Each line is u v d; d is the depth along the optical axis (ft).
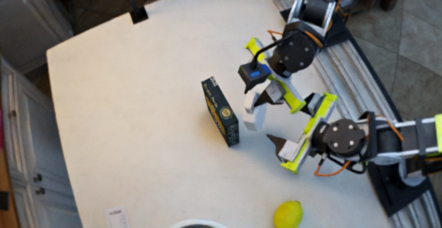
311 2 1.829
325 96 2.232
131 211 2.980
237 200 2.953
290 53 1.823
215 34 3.585
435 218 2.596
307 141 2.069
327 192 2.910
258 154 3.088
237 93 3.319
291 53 1.821
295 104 2.076
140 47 3.602
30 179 3.988
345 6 6.603
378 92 3.109
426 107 6.080
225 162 3.085
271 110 3.230
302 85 3.299
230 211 2.923
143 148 3.189
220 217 2.910
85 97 3.438
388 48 6.627
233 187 2.997
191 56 3.508
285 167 2.071
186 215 2.937
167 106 3.325
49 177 4.653
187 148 3.158
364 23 6.889
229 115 2.577
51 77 3.573
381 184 2.770
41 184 4.254
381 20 6.899
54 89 3.511
